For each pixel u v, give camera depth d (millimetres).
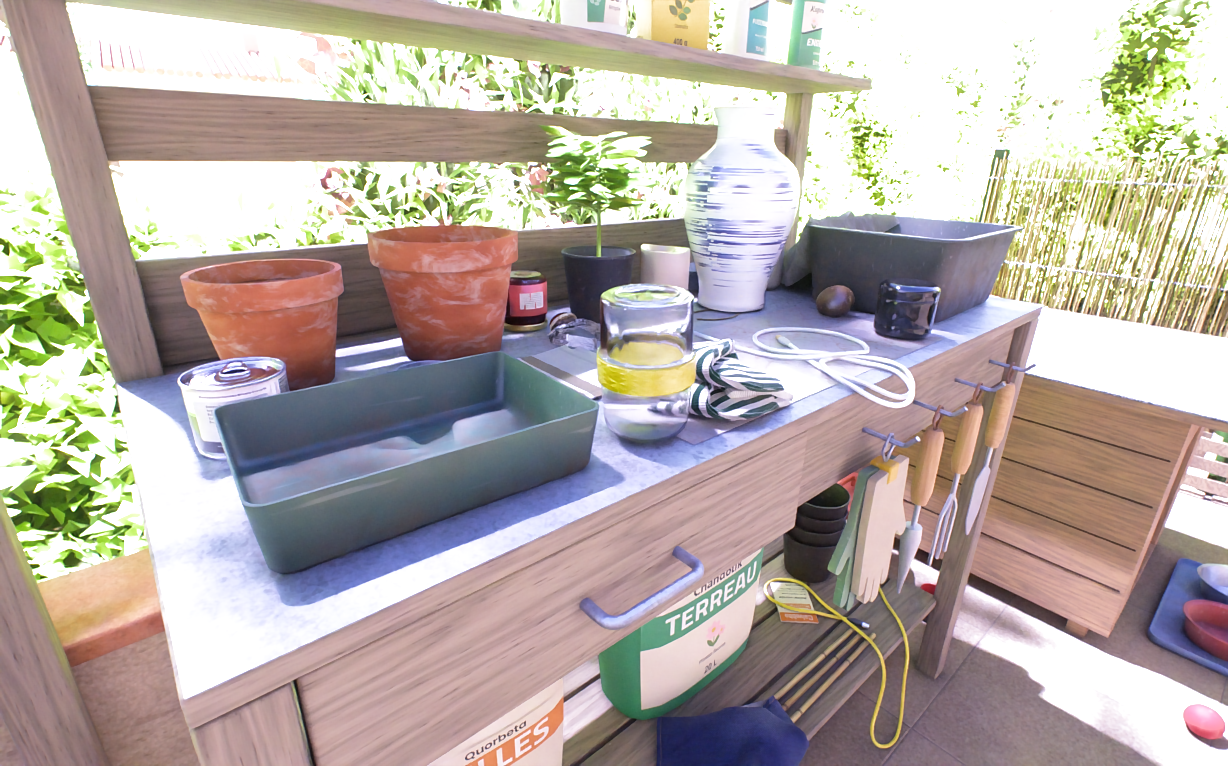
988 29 3436
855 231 920
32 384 1039
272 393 484
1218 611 1462
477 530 396
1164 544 1790
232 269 631
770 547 1422
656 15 859
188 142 635
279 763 315
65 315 1189
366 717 351
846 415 698
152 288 650
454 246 627
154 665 814
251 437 461
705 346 601
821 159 2570
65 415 1134
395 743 370
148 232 1210
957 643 1410
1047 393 1360
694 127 1108
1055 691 1288
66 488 1136
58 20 531
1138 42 2454
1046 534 1425
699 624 972
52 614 779
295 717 315
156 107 611
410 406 534
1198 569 1589
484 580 373
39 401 1026
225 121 651
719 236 887
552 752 841
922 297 792
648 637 914
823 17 1105
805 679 1065
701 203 883
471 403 570
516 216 1678
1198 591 1587
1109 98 2672
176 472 460
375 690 349
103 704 786
